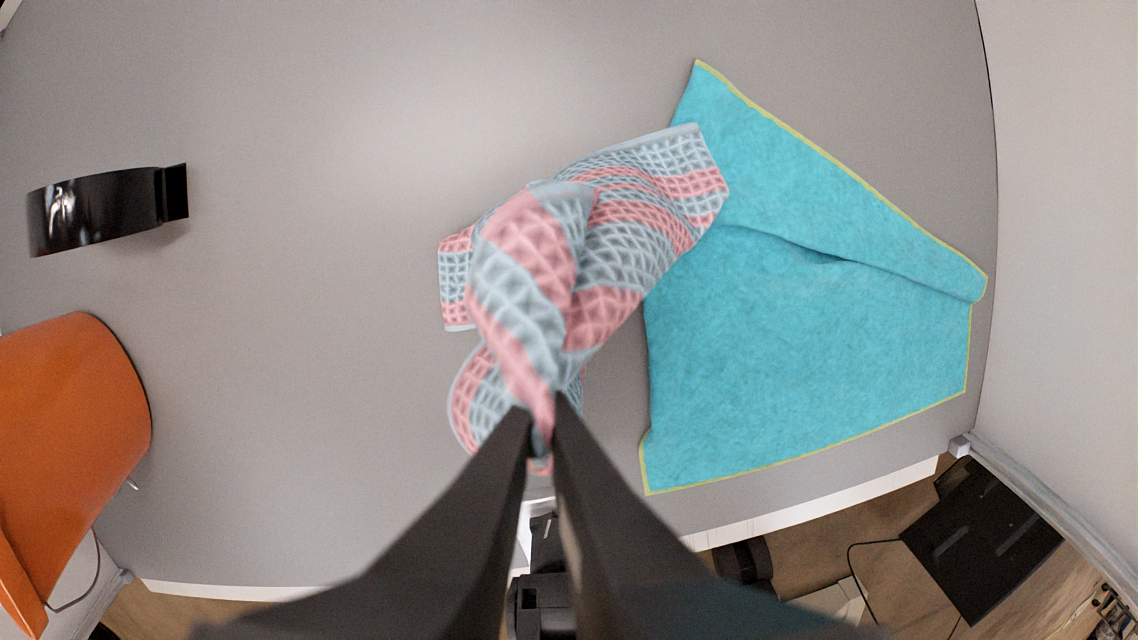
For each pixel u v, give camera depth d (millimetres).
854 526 1677
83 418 240
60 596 288
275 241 302
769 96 291
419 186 299
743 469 401
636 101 289
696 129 282
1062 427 285
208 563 420
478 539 63
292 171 286
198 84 249
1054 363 291
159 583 443
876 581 1852
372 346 338
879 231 322
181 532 402
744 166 307
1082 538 238
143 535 404
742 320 349
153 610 1742
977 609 1172
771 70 284
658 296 331
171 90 246
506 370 101
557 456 94
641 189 226
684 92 280
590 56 276
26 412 174
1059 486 287
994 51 264
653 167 283
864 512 1653
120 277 294
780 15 269
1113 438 222
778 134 300
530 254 119
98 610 347
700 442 386
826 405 384
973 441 400
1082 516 254
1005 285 341
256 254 304
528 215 127
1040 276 294
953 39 273
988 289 357
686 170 282
